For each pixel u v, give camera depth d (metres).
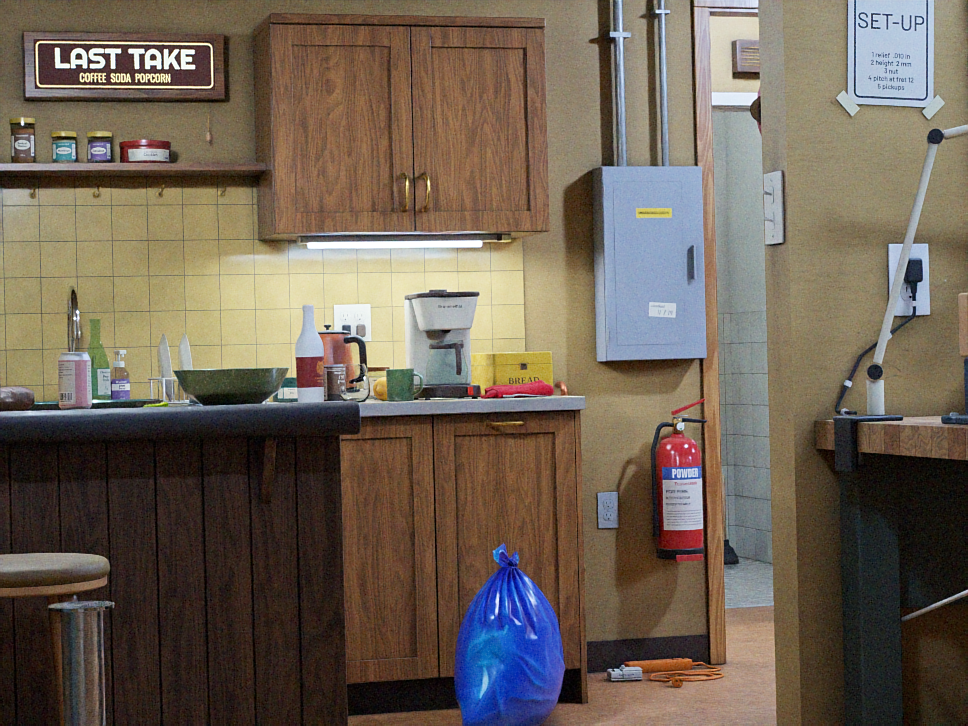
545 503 6.192
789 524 3.376
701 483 6.786
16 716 4.347
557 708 6.134
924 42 3.412
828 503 3.365
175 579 4.430
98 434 4.234
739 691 6.358
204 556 4.456
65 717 2.561
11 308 6.353
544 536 6.190
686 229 6.808
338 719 4.518
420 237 6.454
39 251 6.376
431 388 6.169
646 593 6.877
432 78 6.372
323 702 4.509
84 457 4.383
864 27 3.384
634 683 6.570
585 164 6.834
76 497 4.378
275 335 6.560
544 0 6.802
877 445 3.140
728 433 10.695
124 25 6.454
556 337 6.804
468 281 6.722
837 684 3.367
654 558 6.885
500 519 6.156
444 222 6.371
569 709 6.111
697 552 6.748
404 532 6.082
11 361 6.352
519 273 6.765
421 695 6.157
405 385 6.085
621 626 6.854
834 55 3.373
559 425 6.196
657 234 6.781
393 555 6.073
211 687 4.448
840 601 3.369
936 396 3.415
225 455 4.459
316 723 4.505
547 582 6.192
